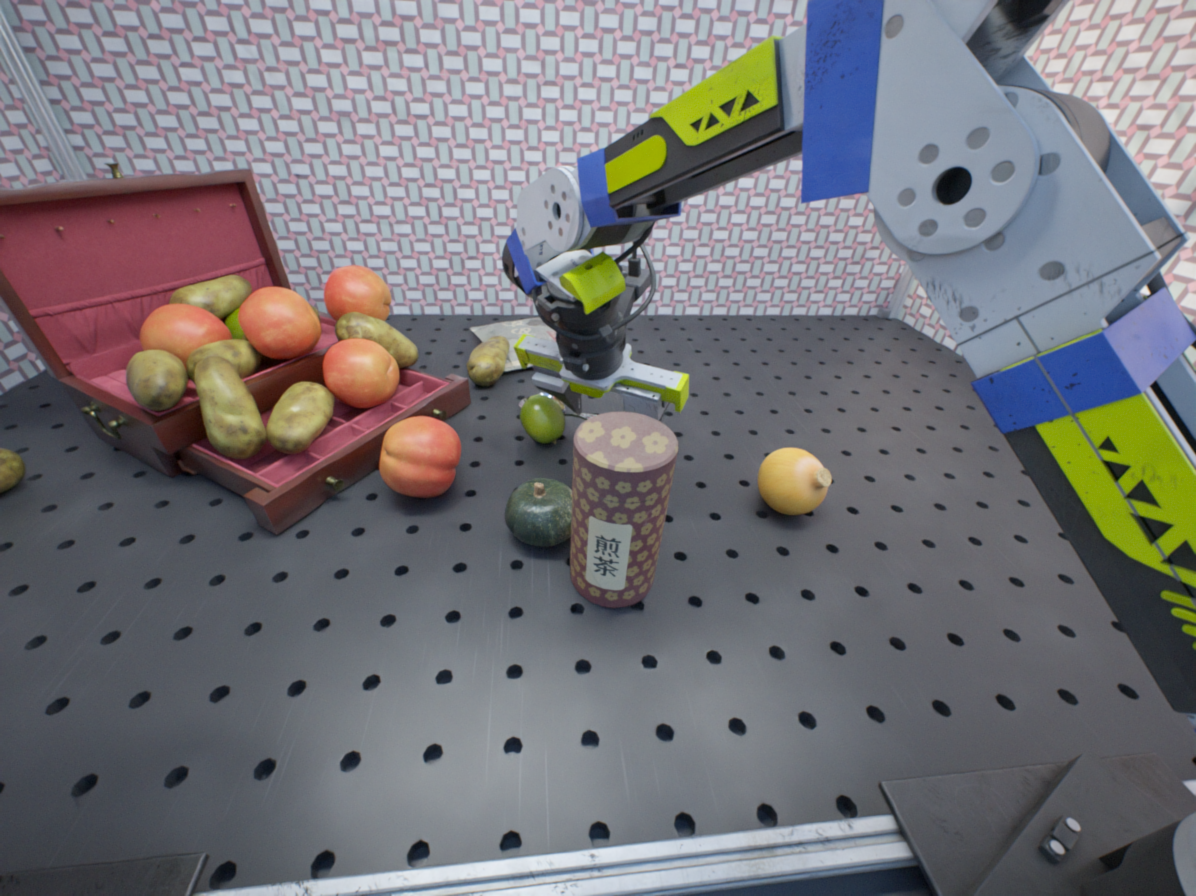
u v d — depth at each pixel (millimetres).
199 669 349
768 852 262
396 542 456
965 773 289
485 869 249
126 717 321
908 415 688
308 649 365
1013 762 319
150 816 278
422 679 349
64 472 519
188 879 237
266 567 426
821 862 256
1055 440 166
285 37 683
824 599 421
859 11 170
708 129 230
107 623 376
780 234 912
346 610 394
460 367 757
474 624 388
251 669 351
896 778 309
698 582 431
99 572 415
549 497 442
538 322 850
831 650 381
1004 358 174
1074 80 679
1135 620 166
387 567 431
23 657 351
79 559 425
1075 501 169
